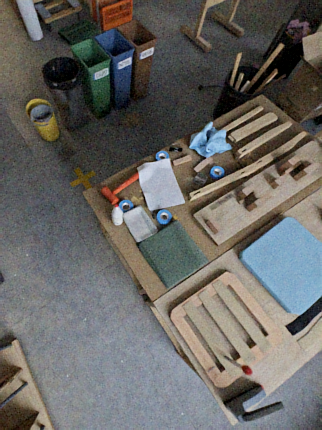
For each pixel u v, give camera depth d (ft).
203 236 3.250
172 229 3.220
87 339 5.171
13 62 8.676
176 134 7.231
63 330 5.251
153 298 2.962
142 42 6.693
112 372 4.926
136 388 4.810
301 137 3.709
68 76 6.501
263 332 2.787
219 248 3.181
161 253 3.135
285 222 3.185
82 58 6.505
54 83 5.763
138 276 3.069
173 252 3.146
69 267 5.777
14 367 4.811
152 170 3.641
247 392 2.537
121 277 5.654
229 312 2.879
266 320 2.775
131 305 5.411
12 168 6.915
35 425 4.445
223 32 9.015
